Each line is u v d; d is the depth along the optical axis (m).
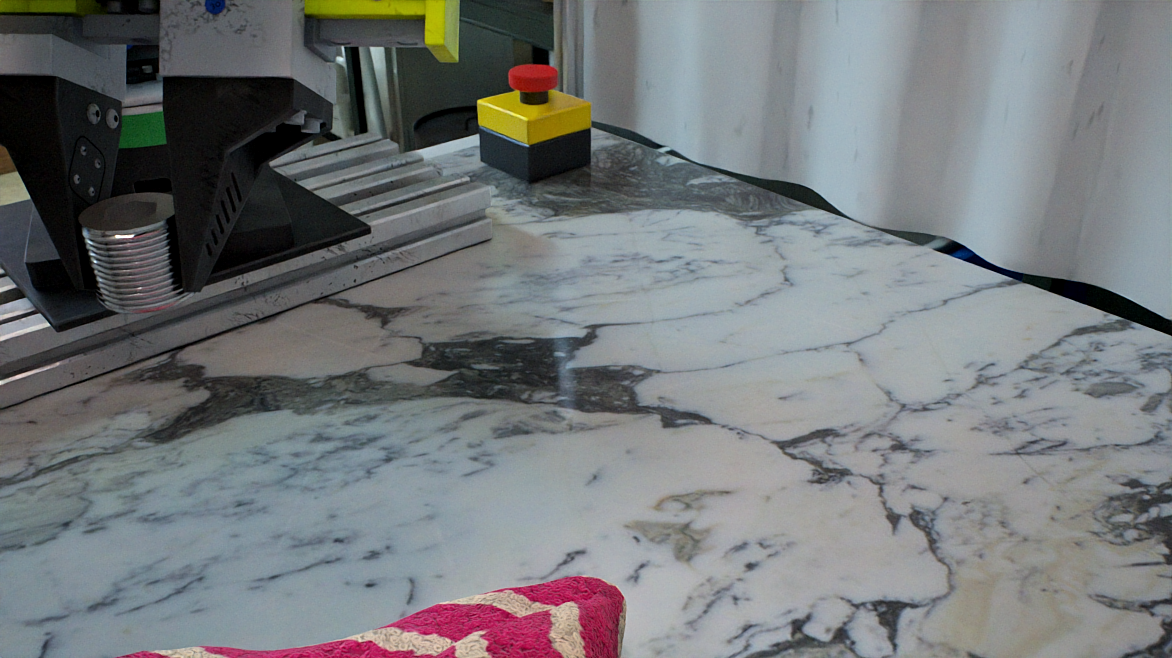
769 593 0.411
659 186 0.800
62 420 0.516
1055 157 0.626
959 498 0.464
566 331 0.598
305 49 0.285
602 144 0.887
